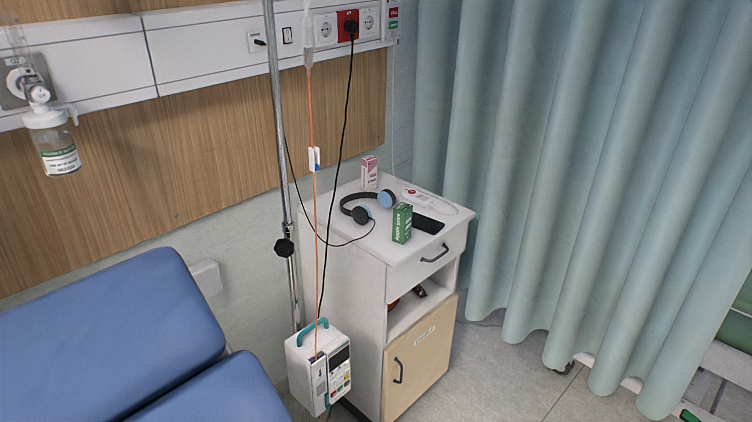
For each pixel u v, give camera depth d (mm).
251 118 1337
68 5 935
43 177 1017
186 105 1186
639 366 1664
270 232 1579
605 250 1479
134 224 1205
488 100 1629
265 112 1364
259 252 1577
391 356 1592
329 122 1559
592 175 1519
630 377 1862
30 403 733
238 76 1192
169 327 873
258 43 1168
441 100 1709
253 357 945
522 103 1455
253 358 943
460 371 2107
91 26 925
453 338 2272
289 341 1222
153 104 1127
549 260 1683
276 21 1211
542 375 2096
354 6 1375
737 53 1024
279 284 1706
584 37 1231
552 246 1647
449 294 1791
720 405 1982
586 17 1206
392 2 1457
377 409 1746
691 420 1692
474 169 1747
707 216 1337
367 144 1737
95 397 779
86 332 803
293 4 1228
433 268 1571
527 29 1334
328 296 1689
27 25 882
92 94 971
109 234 1168
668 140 1332
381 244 1427
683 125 1278
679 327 1374
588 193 1549
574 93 1309
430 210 1598
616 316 1470
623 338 1475
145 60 1020
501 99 1451
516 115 1468
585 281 1504
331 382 1250
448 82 1703
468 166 1705
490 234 1694
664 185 1240
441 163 1874
